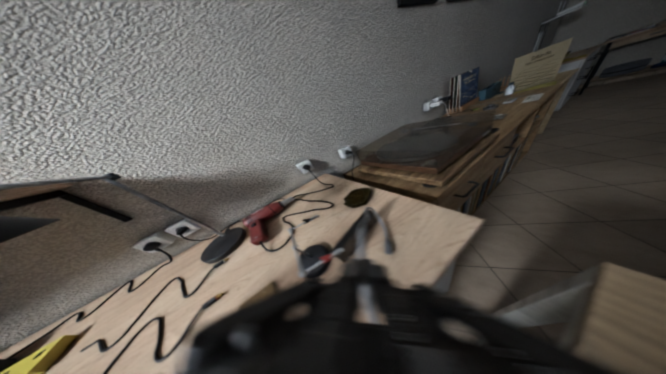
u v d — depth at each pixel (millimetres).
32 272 386
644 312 136
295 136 625
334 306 52
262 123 543
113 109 363
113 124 371
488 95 1204
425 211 311
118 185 333
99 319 373
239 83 470
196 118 446
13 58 283
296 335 61
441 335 57
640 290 147
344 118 720
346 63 629
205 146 481
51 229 378
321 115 652
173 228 483
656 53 1665
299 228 416
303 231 397
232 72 452
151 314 327
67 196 363
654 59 1692
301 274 203
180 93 411
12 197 272
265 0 434
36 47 291
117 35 331
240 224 575
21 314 402
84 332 351
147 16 343
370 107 780
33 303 406
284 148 618
